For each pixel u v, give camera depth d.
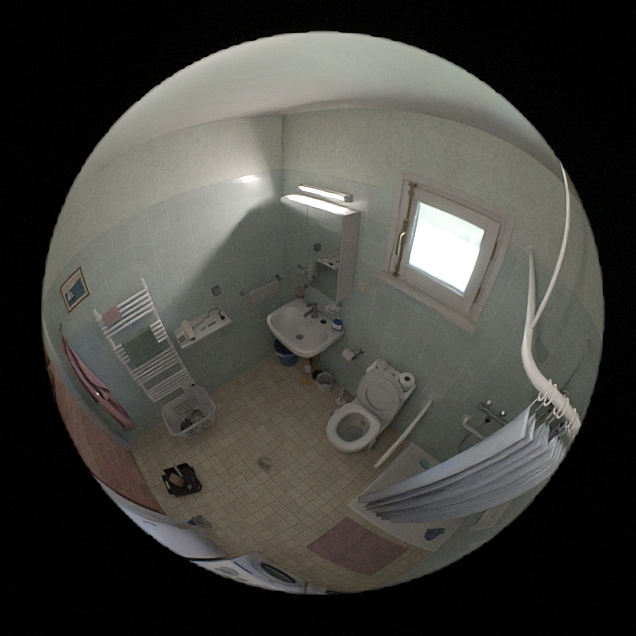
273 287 2.213
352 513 1.500
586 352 0.457
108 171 0.677
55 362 0.608
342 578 0.805
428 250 1.187
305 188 1.535
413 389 1.632
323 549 1.177
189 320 1.804
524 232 0.717
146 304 1.434
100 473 0.926
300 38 0.101
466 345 1.228
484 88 0.116
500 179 0.686
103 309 1.133
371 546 1.179
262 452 1.943
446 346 1.346
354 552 1.135
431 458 1.869
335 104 0.907
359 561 1.026
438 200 0.978
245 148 1.374
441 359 1.415
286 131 1.446
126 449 1.527
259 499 1.567
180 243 1.438
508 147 0.537
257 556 0.936
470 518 1.108
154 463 1.584
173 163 1.069
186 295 1.680
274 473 1.790
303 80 0.441
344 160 1.270
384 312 1.630
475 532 0.719
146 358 1.505
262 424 2.171
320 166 1.425
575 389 0.569
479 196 0.822
